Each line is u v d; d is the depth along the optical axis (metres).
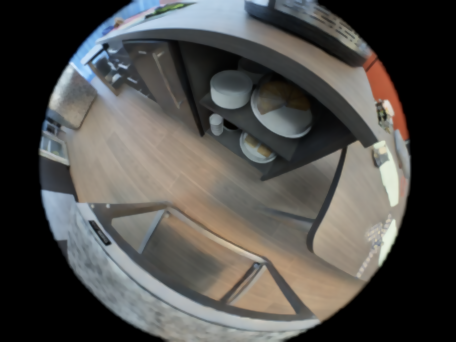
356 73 0.171
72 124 0.946
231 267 0.820
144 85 0.804
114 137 1.072
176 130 1.078
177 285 0.215
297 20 0.135
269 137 0.567
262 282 0.775
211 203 0.942
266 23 0.198
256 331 0.111
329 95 0.156
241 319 0.156
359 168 0.241
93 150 1.040
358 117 0.136
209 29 0.175
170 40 0.264
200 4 0.300
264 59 0.185
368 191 0.224
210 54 0.421
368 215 0.207
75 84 0.721
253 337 0.100
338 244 0.196
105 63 1.132
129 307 0.114
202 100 0.612
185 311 0.138
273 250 0.851
